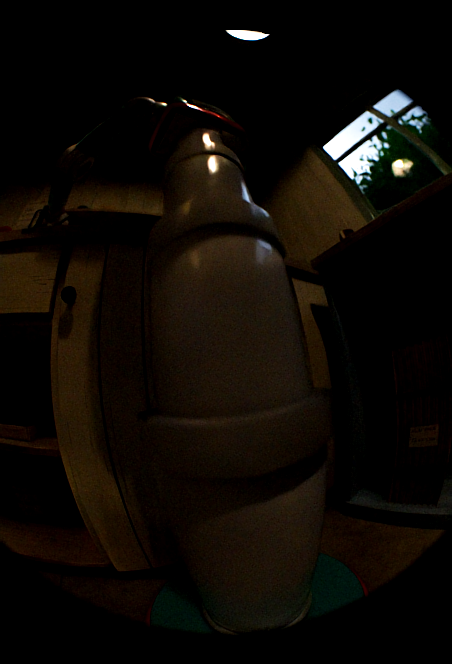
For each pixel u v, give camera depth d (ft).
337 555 0.701
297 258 3.996
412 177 2.731
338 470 1.675
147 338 1.201
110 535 0.685
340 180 2.653
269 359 0.383
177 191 0.558
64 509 1.120
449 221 0.745
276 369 0.382
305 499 0.298
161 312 0.456
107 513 0.752
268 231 0.481
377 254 1.535
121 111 0.748
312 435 0.314
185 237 0.452
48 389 2.151
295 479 0.301
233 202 0.457
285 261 1.927
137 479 0.926
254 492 0.285
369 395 1.738
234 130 0.815
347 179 2.714
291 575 0.217
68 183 0.990
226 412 0.353
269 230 0.486
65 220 1.409
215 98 2.530
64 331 0.968
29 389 1.984
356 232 1.347
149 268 0.568
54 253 1.010
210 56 1.180
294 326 0.451
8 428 0.758
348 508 1.225
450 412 0.696
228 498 0.286
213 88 2.201
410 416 1.042
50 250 0.997
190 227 0.439
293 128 3.234
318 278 2.257
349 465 1.417
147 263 0.554
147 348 1.186
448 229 0.847
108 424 0.959
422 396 1.003
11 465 1.270
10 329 0.883
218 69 1.597
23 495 0.755
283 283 0.471
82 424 0.887
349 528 0.989
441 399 0.801
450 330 1.380
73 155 0.797
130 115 0.798
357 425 1.519
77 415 0.888
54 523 0.816
